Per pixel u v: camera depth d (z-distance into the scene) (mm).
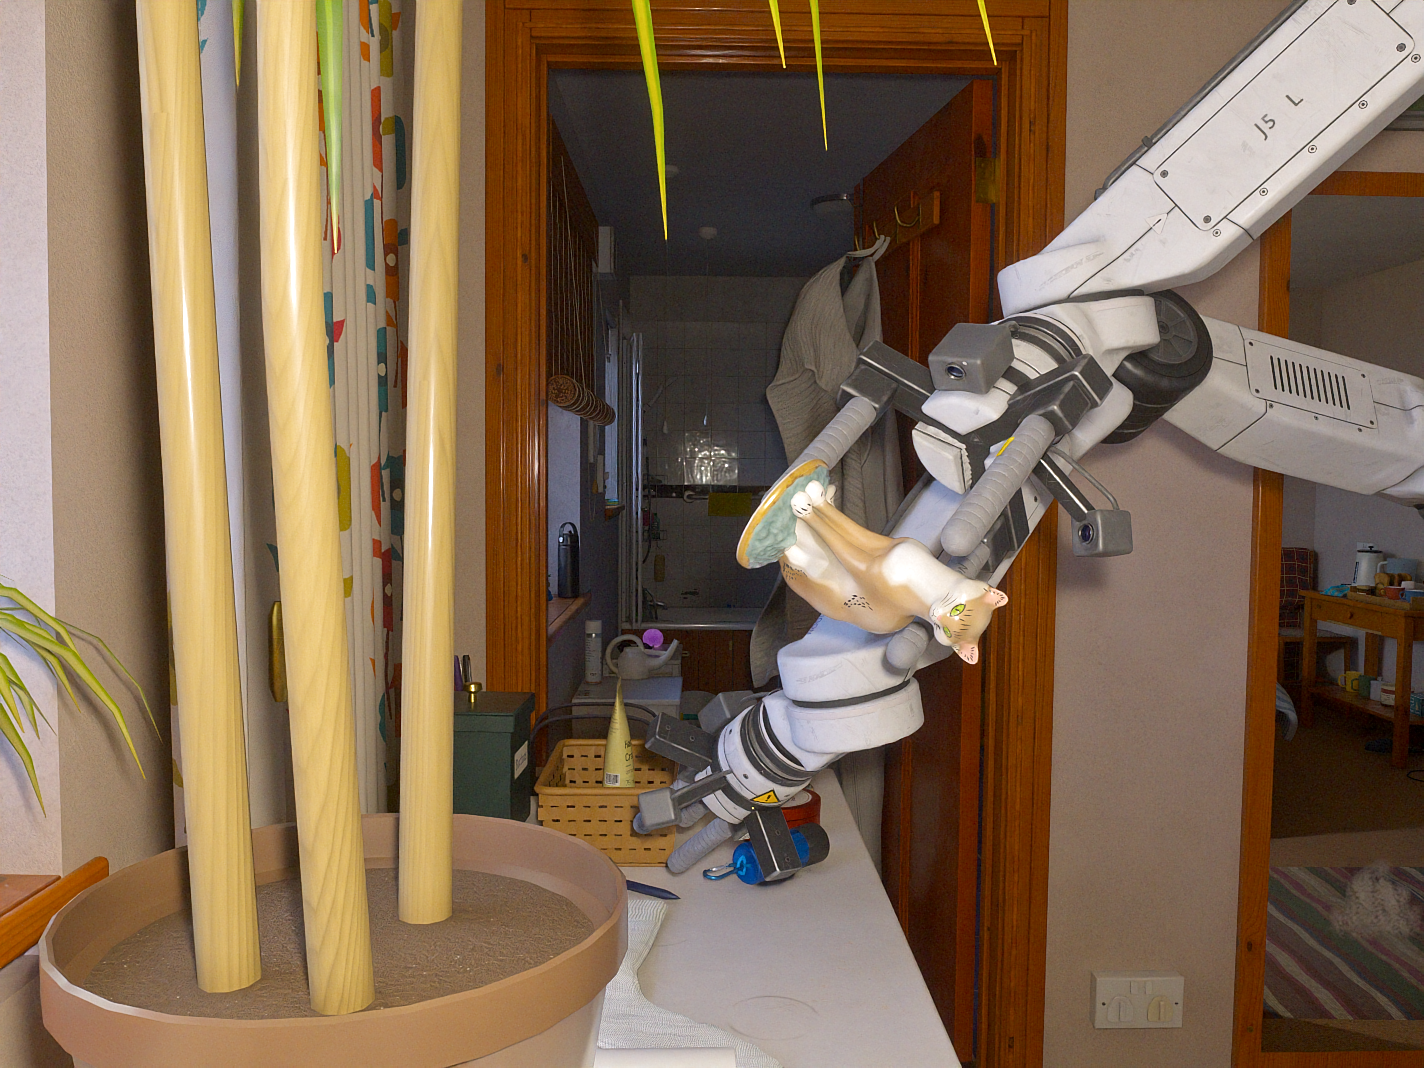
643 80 3183
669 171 4076
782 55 392
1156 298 903
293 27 316
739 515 6374
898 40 1793
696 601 6477
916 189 2241
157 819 879
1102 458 1845
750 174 4188
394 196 1164
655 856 1035
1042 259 658
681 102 3372
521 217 1796
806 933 888
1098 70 1812
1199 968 1894
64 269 744
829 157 3951
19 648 738
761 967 826
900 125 3577
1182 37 1811
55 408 736
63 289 743
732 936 881
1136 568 1856
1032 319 637
